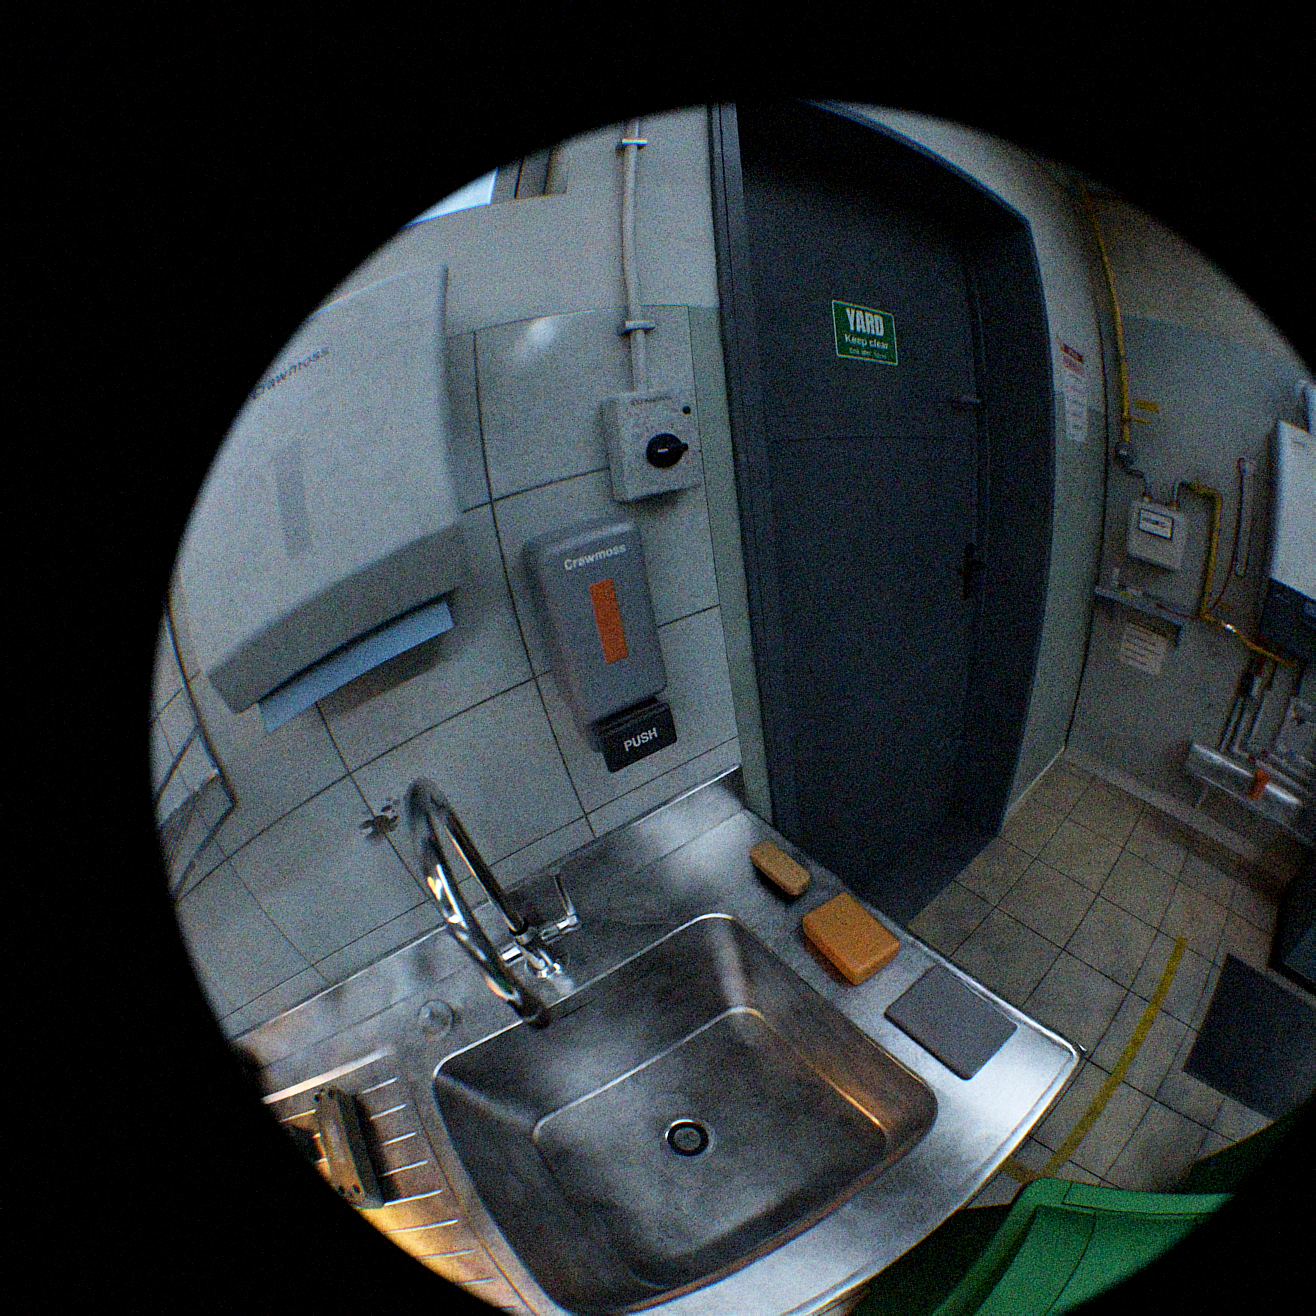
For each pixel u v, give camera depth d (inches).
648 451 16.70
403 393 7.76
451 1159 11.28
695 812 28.18
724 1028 28.04
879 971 20.90
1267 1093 23.08
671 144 8.40
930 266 30.96
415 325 6.62
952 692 62.75
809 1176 19.23
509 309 11.19
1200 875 57.32
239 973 9.71
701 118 7.27
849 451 36.29
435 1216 8.10
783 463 33.00
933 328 35.30
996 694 61.70
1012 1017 17.79
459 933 9.84
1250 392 27.70
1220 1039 34.38
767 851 26.00
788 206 20.50
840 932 21.37
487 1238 8.14
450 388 11.53
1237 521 41.07
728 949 25.84
